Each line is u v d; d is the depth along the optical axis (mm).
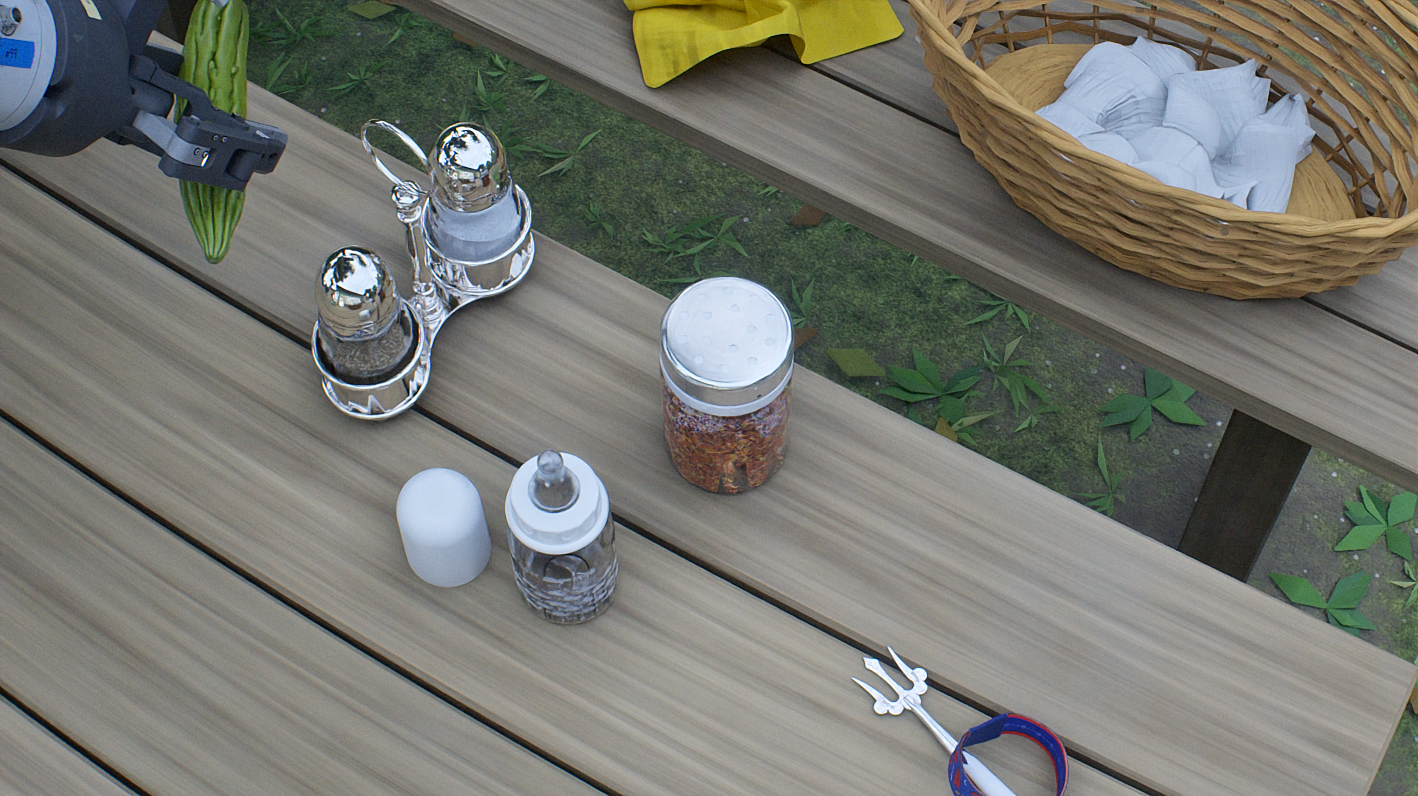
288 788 998
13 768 980
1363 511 2002
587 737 1035
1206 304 1584
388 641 1051
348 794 1001
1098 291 1581
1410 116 1585
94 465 1085
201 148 871
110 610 1038
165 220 1178
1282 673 1094
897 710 1058
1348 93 1623
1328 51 1624
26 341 1122
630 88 1642
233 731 1011
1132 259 1556
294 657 1039
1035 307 1594
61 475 1078
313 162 1212
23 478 1074
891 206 1604
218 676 1027
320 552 1074
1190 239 1487
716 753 1038
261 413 1116
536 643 1060
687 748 1038
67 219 1170
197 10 1017
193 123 865
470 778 1015
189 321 1142
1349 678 1096
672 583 1088
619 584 1085
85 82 828
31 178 1190
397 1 1701
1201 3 1659
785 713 1055
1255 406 1555
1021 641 1091
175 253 1166
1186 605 1112
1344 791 1059
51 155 854
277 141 956
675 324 1045
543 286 1181
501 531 1094
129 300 1145
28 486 1071
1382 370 1567
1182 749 1065
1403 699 1092
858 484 1133
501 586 1076
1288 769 1064
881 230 1614
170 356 1128
